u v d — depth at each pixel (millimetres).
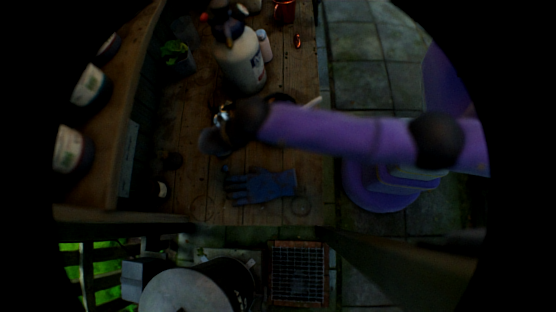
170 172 653
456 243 221
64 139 265
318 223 560
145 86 642
